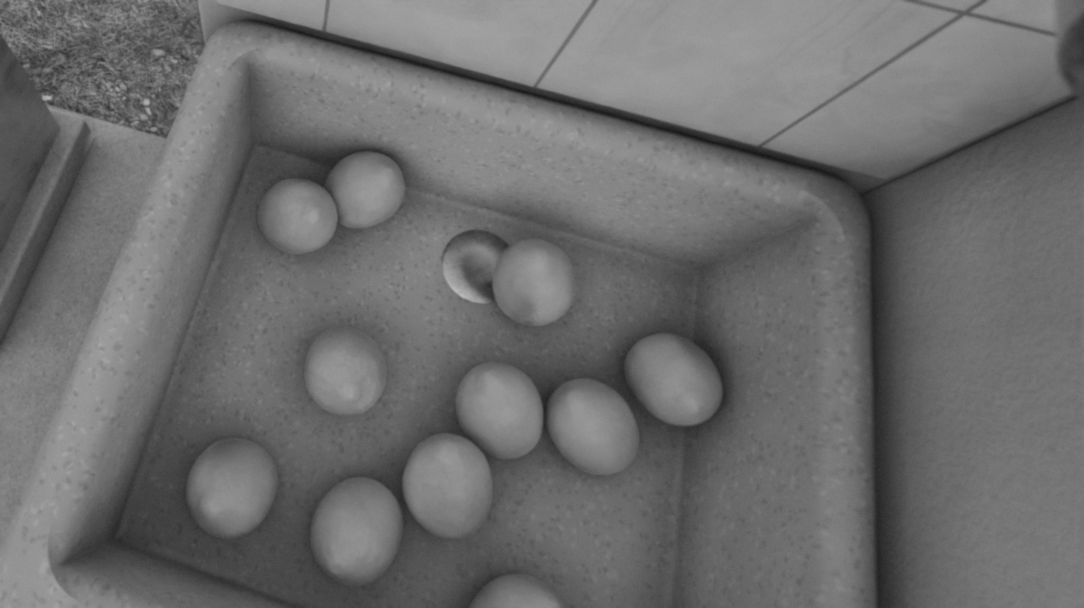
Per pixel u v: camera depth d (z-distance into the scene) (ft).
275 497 1.703
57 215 3.536
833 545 1.247
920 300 1.366
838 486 1.279
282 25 1.699
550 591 1.460
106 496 1.451
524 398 1.574
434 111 1.593
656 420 1.780
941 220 1.370
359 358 1.598
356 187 1.758
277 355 1.832
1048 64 1.113
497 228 1.971
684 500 1.684
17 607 1.193
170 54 3.969
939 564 1.179
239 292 1.894
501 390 1.575
